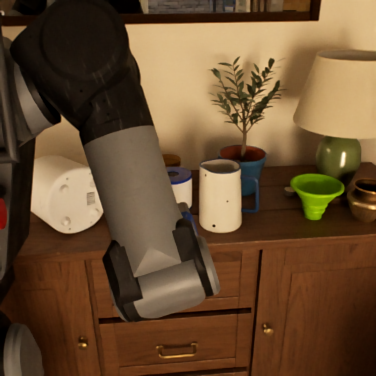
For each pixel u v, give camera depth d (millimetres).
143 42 1301
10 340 589
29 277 1094
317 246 1137
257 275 1189
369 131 1109
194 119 1426
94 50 438
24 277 1092
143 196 485
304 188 1211
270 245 1104
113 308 1167
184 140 1456
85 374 1269
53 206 1051
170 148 1464
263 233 1127
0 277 509
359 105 1093
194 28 1297
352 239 1121
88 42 438
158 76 1351
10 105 437
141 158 489
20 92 484
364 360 1364
